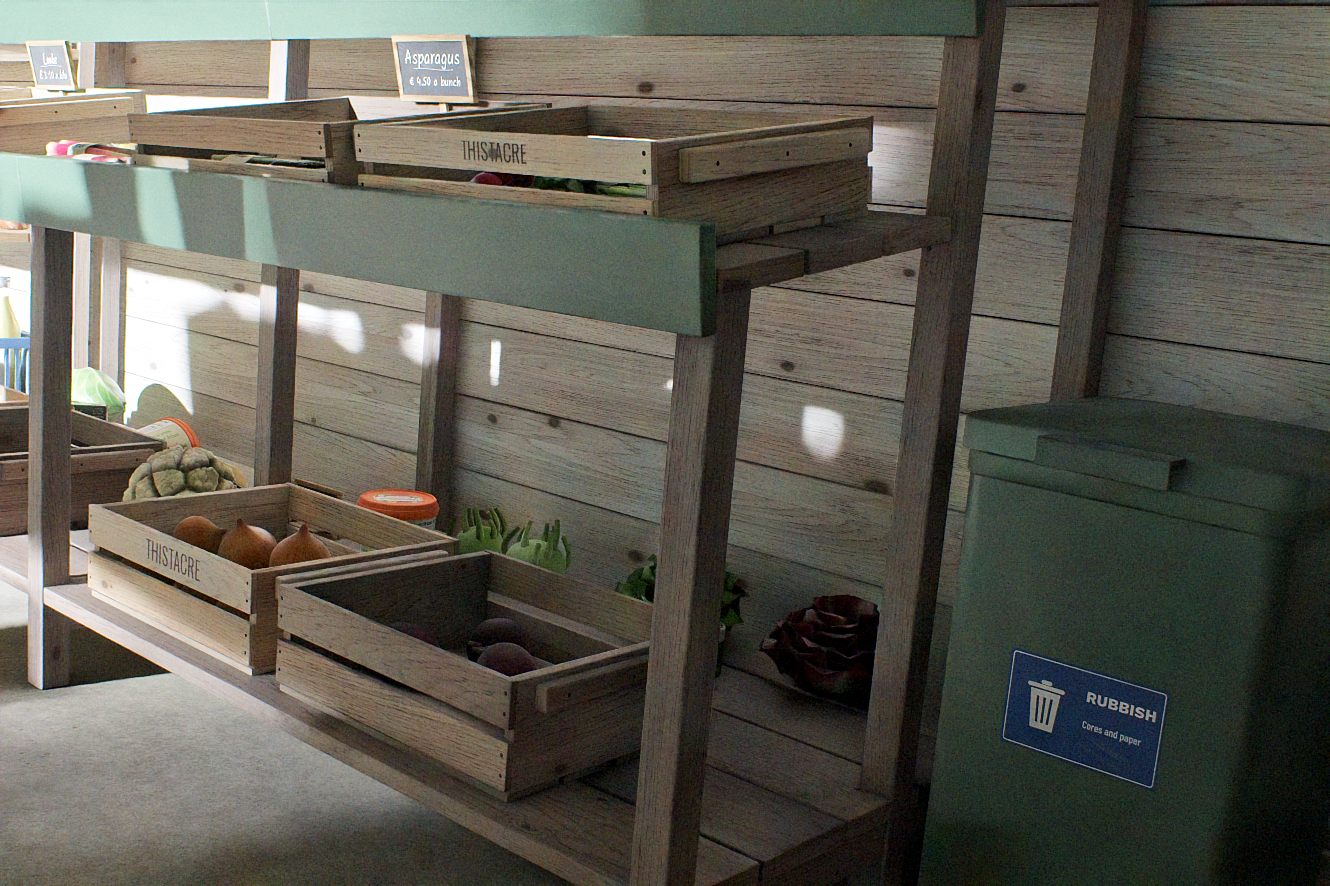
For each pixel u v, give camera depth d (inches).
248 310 107.85
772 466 76.85
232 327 109.43
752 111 54.92
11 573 76.04
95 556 72.08
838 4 54.37
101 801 62.64
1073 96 64.15
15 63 129.72
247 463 109.50
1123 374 63.66
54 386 72.20
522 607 77.65
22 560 78.05
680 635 45.04
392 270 51.82
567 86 84.49
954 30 51.52
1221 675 47.05
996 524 52.07
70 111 80.19
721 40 76.82
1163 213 61.89
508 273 47.75
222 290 109.96
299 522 88.25
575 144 45.46
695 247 42.13
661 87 79.80
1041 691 51.37
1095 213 61.61
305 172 55.29
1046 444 48.92
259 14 78.74
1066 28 64.09
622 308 44.65
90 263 123.15
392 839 61.67
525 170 47.23
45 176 67.90
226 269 109.38
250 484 100.76
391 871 58.84
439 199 49.23
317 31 75.81
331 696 59.64
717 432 44.08
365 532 76.15
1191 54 60.52
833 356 73.73
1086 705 50.27
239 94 106.55
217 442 112.04
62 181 66.88
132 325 119.24
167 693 75.83
